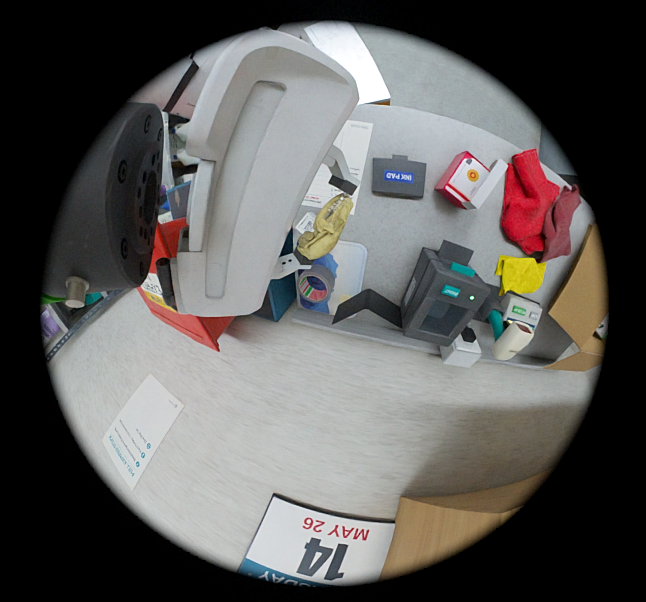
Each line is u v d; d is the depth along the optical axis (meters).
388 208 0.326
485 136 0.147
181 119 0.671
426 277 0.294
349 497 0.195
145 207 0.059
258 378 0.404
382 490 0.201
